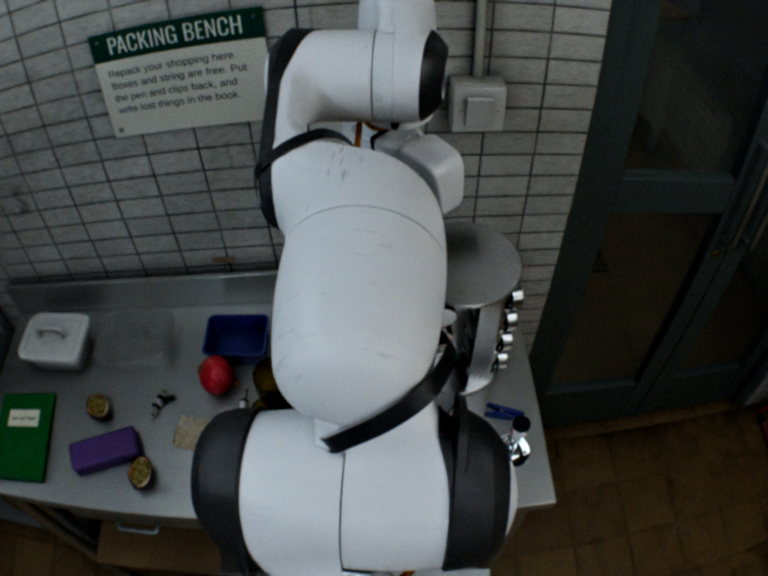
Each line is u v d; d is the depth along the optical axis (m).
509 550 1.681
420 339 0.325
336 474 0.329
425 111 0.552
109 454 0.974
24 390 1.097
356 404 0.314
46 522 1.137
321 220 0.355
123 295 1.218
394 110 0.547
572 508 1.763
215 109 0.925
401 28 0.532
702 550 1.592
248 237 1.157
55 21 0.756
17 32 0.753
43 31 0.765
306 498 0.325
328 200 0.366
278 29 0.832
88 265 1.186
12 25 0.740
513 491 0.345
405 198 0.369
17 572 1.529
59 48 0.796
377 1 0.552
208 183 1.048
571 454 1.898
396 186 0.374
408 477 0.326
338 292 0.318
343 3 0.807
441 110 0.962
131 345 1.185
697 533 1.639
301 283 0.331
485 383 1.105
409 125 0.667
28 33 0.760
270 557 0.336
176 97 0.899
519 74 0.911
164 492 0.965
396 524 0.320
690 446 1.872
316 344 0.307
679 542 1.628
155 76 0.863
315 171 0.394
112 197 1.051
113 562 1.233
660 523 1.687
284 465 0.334
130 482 0.940
